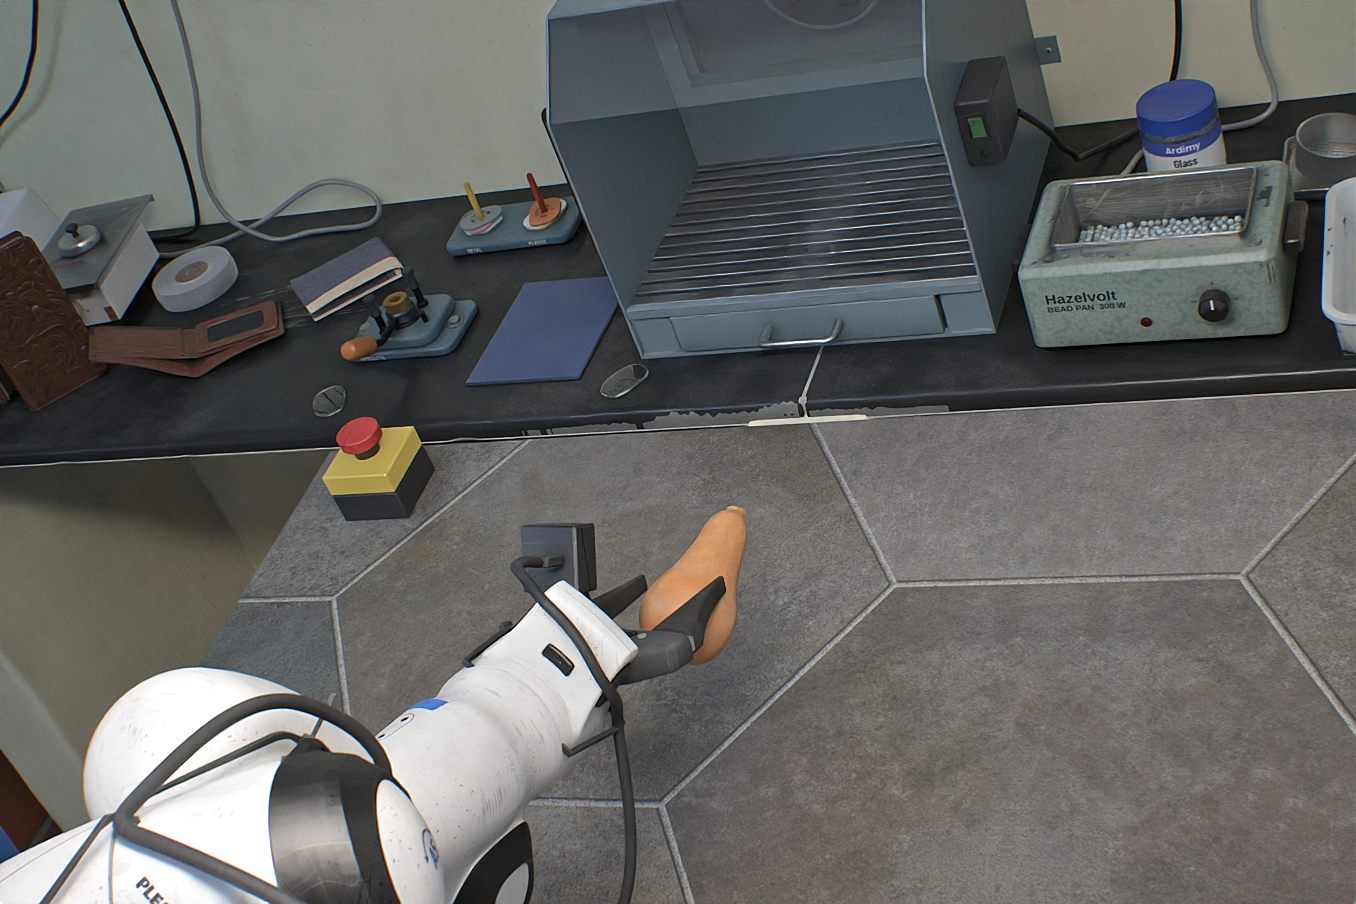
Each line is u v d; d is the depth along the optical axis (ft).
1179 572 4.763
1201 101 5.968
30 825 9.739
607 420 6.237
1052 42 6.492
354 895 2.462
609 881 4.560
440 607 5.531
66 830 8.824
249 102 7.639
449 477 6.005
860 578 5.093
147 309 7.717
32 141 8.102
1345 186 5.685
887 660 4.835
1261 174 5.592
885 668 4.816
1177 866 4.114
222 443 6.835
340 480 5.871
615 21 6.313
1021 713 4.570
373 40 7.275
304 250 7.696
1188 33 6.347
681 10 6.790
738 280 6.217
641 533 5.511
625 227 6.308
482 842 3.658
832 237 6.243
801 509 5.379
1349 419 4.992
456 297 7.059
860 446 5.511
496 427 6.399
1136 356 5.632
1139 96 6.546
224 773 2.749
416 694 5.276
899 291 5.916
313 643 5.581
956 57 5.672
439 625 5.471
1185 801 4.236
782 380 6.067
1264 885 4.014
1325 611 4.527
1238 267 5.357
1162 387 5.538
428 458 6.019
